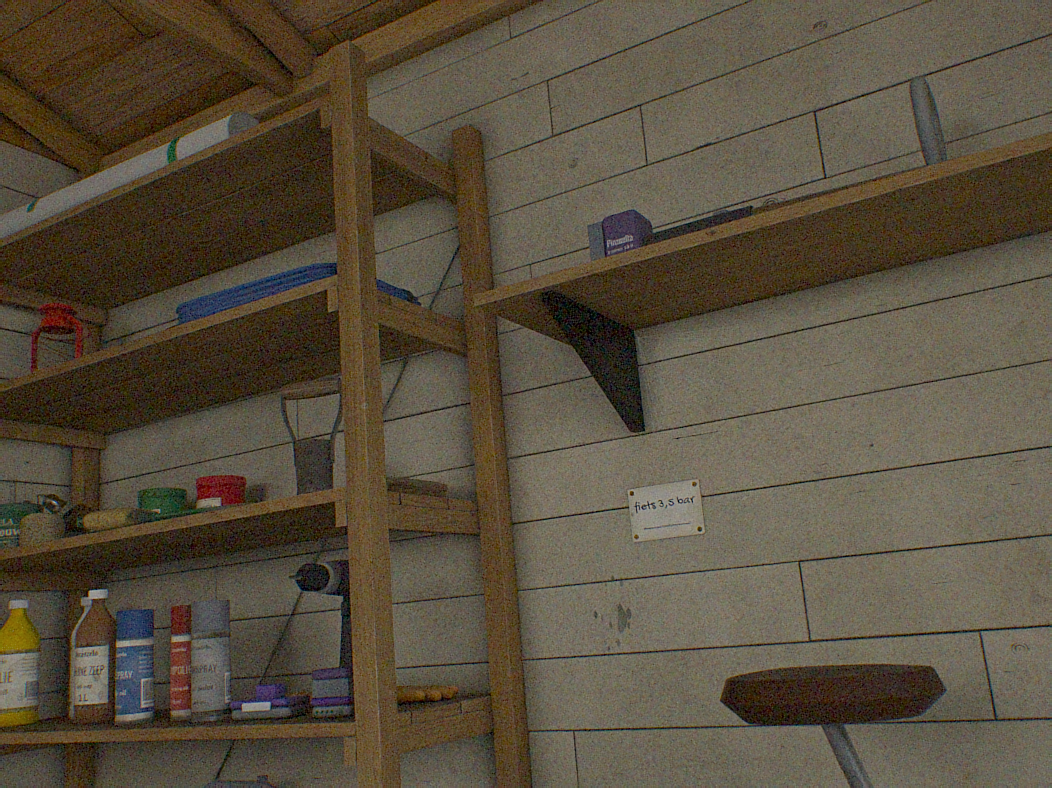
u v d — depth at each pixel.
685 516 1.616
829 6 1.629
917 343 1.474
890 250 1.426
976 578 1.383
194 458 2.248
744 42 1.699
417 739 1.512
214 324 1.685
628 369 1.665
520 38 1.952
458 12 1.986
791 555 1.521
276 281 1.689
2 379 2.296
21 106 2.371
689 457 1.632
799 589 1.507
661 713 1.588
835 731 1.125
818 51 1.626
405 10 2.093
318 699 1.507
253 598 2.086
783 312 1.587
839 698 1.056
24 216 2.097
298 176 1.867
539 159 1.882
